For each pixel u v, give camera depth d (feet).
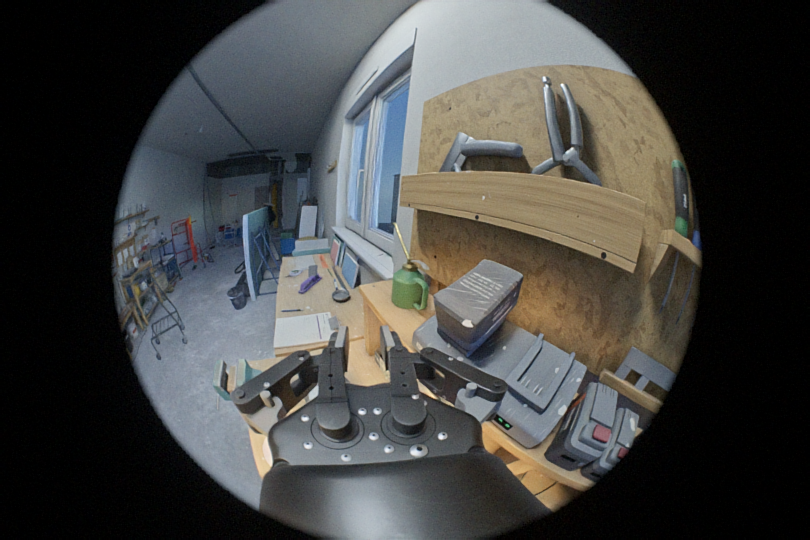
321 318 2.686
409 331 1.144
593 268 0.550
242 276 7.467
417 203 1.356
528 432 0.348
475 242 1.182
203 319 4.006
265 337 4.663
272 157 15.175
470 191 0.935
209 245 12.153
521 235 0.893
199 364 2.267
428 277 1.909
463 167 1.163
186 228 6.809
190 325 3.300
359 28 1.695
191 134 3.001
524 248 0.886
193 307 4.228
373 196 3.742
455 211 1.052
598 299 0.522
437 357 0.316
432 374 0.325
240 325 4.714
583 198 0.447
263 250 8.838
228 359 3.161
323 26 1.280
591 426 0.177
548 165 0.624
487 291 0.722
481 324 0.625
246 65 1.461
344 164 5.061
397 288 1.361
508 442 0.397
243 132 6.621
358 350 1.970
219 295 5.835
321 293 3.428
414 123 1.755
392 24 1.598
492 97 0.799
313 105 6.137
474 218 0.942
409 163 1.947
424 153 1.484
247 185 16.592
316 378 0.276
